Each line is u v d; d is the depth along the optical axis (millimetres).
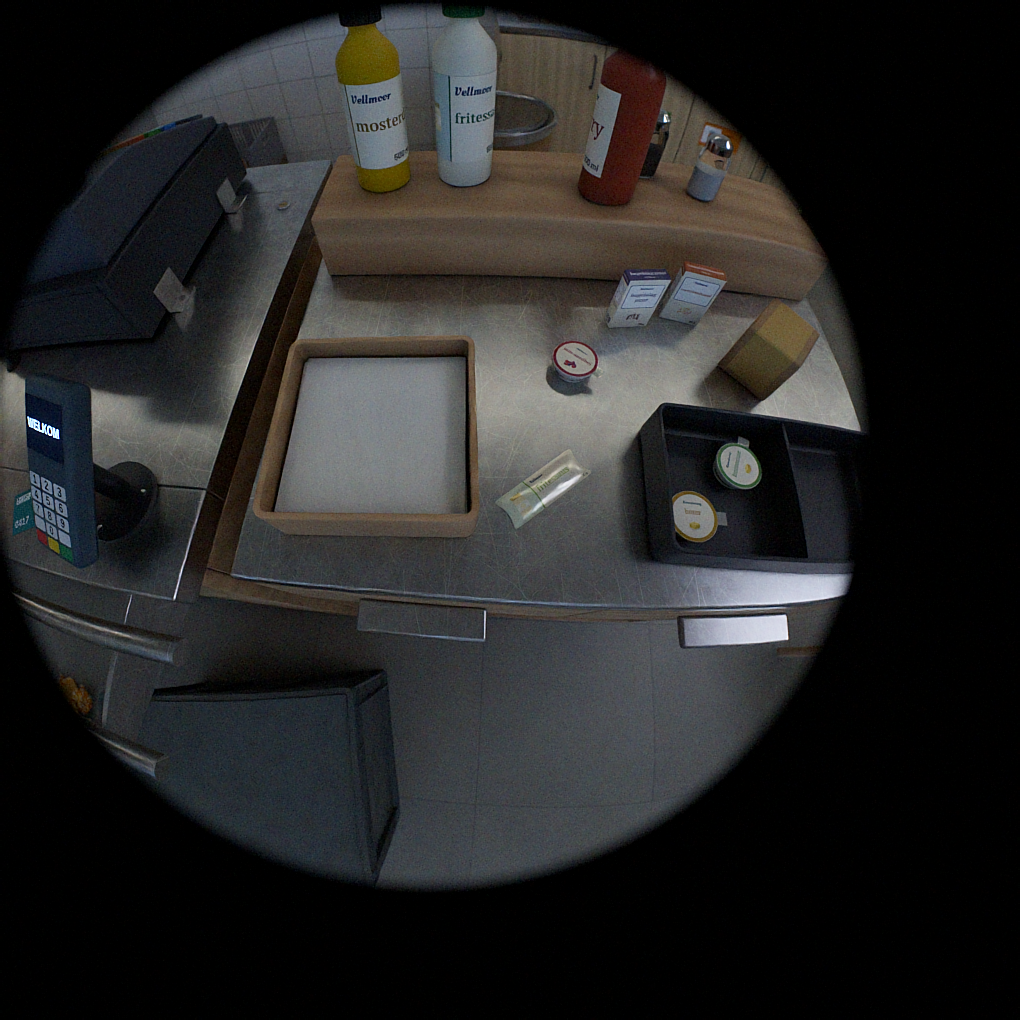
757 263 414
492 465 375
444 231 436
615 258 444
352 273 501
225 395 432
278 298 513
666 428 373
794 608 331
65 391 268
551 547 337
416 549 344
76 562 304
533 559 334
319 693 703
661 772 907
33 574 1250
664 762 918
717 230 391
